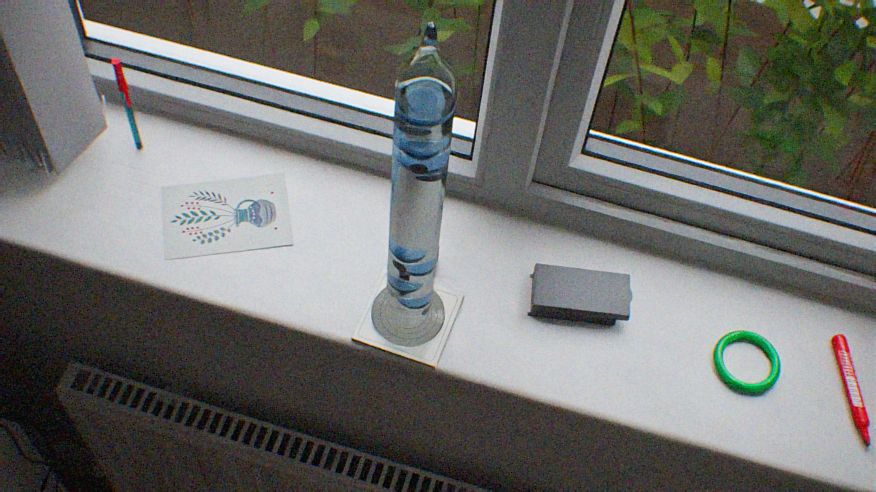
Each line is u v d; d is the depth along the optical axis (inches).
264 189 45.72
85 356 55.52
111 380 57.47
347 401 50.10
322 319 42.32
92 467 65.26
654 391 41.77
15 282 49.88
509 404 45.26
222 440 51.64
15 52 38.14
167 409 54.57
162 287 42.60
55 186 44.91
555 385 41.54
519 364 41.94
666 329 43.49
